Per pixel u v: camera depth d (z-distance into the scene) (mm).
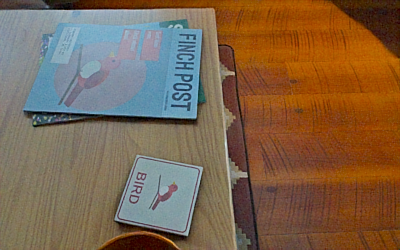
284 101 1149
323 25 1367
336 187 981
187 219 445
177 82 573
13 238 434
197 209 461
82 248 429
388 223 926
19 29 647
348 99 1160
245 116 1111
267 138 1067
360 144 1062
